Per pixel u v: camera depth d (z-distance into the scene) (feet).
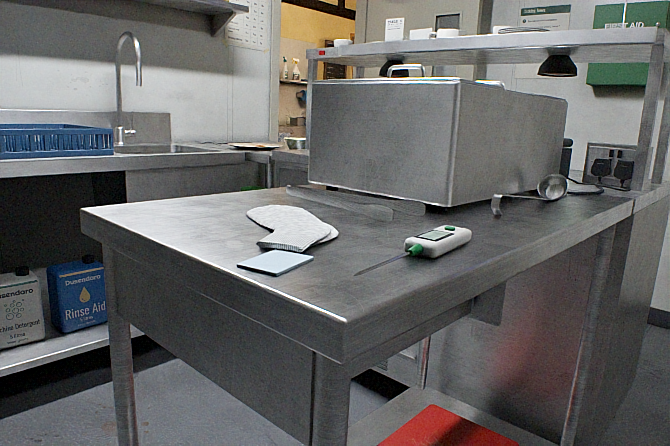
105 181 6.419
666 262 8.493
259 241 1.823
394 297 1.417
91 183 7.449
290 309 1.379
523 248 2.085
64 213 7.231
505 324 4.711
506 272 1.989
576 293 4.212
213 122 8.857
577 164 9.322
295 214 2.277
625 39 4.023
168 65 8.009
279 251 1.781
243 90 9.203
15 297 5.428
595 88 8.907
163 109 8.097
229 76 8.918
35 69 6.569
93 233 2.321
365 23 11.552
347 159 3.069
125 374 2.573
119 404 2.602
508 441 4.228
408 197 2.795
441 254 1.853
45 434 5.056
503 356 4.770
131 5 7.366
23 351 5.471
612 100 8.740
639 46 4.079
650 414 5.937
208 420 5.506
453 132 2.554
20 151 5.400
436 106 2.592
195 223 2.206
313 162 3.276
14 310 5.444
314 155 3.261
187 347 2.011
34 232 6.962
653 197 4.358
